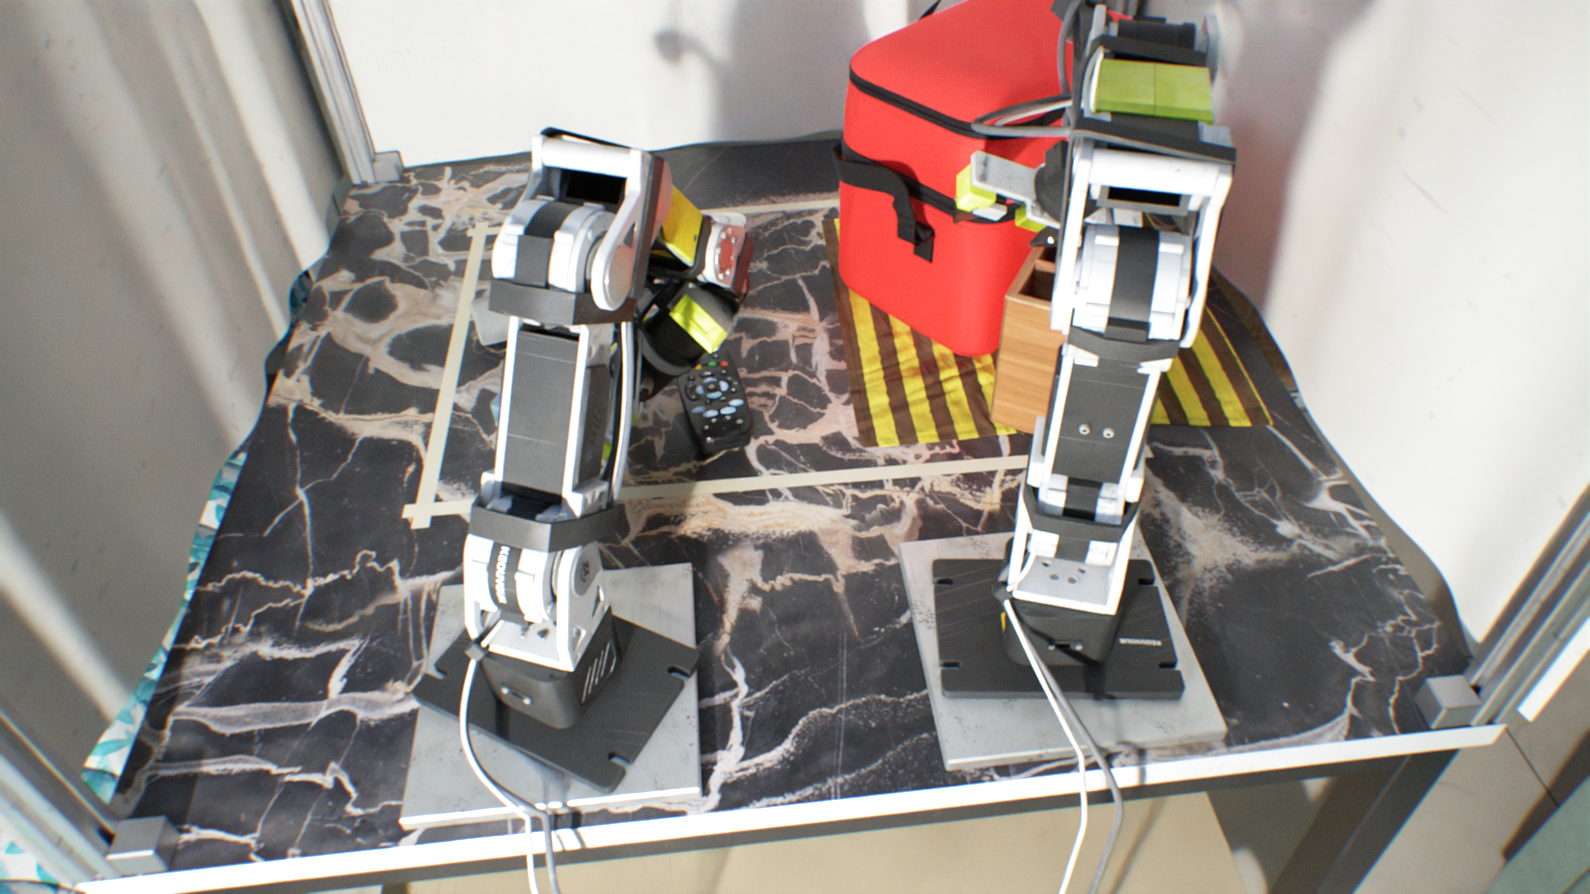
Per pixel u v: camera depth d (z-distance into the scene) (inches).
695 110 56.20
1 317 27.65
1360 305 37.19
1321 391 40.06
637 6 51.99
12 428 27.96
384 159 54.59
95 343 32.17
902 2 53.29
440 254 50.01
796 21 53.47
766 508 37.85
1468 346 32.30
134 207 34.66
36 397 28.77
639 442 40.44
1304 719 31.31
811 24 53.94
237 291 42.41
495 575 27.55
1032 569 31.14
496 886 49.12
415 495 38.59
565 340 27.38
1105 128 22.32
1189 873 49.03
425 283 48.31
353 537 37.16
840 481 38.75
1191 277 23.23
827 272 48.38
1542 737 64.02
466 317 46.35
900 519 37.37
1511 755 63.19
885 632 33.87
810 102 56.72
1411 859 58.71
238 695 32.52
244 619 34.63
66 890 39.26
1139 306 22.54
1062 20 32.69
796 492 38.40
